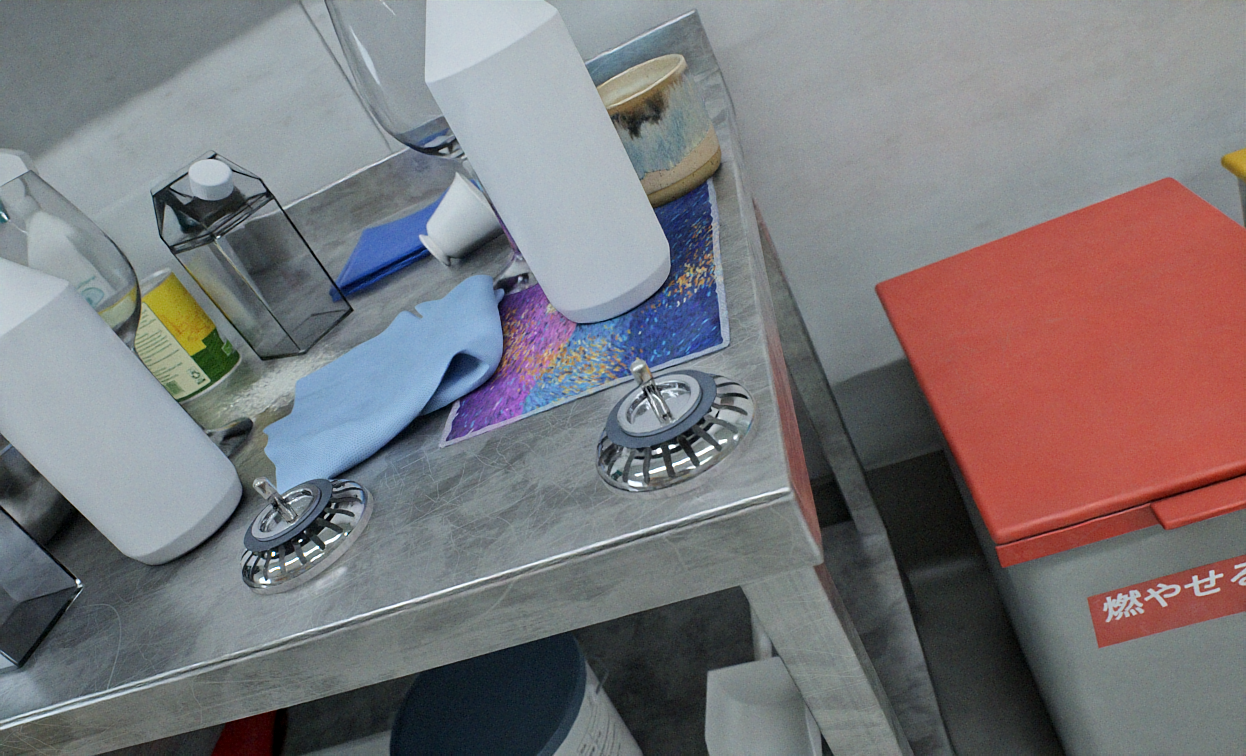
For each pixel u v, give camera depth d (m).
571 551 0.367
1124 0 0.885
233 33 0.960
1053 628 0.705
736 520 0.349
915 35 0.920
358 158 1.036
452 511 0.434
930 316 0.876
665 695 1.125
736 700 1.050
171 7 0.947
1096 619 0.689
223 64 0.981
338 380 0.650
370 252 0.876
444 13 0.443
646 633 1.225
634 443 0.372
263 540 0.453
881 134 0.983
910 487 1.266
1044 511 0.625
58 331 0.464
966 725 1.131
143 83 0.998
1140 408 0.660
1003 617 1.233
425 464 0.487
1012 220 1.032
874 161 1.001
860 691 0.457
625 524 0.364
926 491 1.269
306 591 0.435
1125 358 0.709
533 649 0.978
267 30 0.957
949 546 1.329
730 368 0.426
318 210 1.020
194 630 0.454
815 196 1.029
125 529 0.508
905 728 0.946
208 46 0.970
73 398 0.470
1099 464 0.636
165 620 0.476
